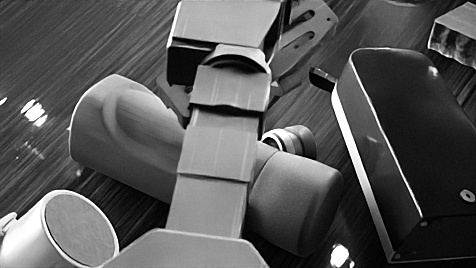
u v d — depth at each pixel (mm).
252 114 657
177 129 1028
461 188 981
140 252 577
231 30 694
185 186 616
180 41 688
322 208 989
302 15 871
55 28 1257
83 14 1278
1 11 1276
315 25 865
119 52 1231
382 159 1004
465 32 1229
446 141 1022
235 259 575
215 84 669
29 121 1146
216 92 664
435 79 1085
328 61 1234
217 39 687
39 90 1181
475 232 992
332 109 1178
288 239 986
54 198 938
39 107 1162
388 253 989
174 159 1019
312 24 865
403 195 969
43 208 921
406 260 993
